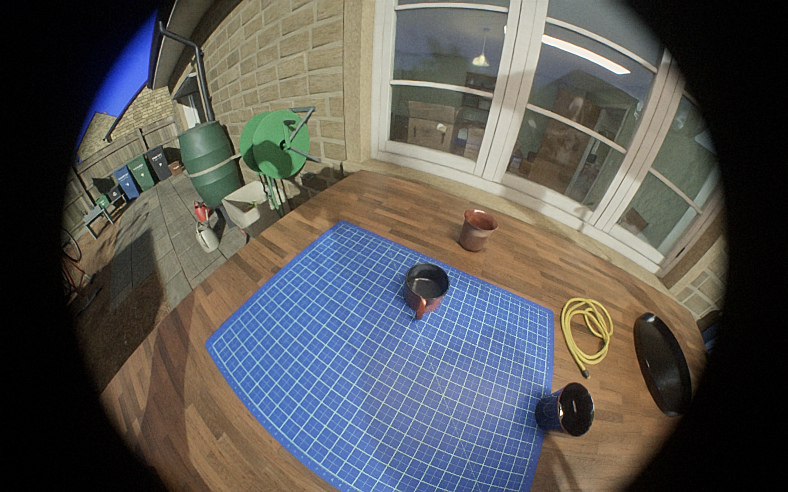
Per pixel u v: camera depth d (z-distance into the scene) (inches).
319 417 7.78
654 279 18.81
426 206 23.92
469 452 6.62
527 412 7.88
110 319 25.22
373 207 22.94
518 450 6.25
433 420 8.11
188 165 45.84
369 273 15.60
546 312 13.27
